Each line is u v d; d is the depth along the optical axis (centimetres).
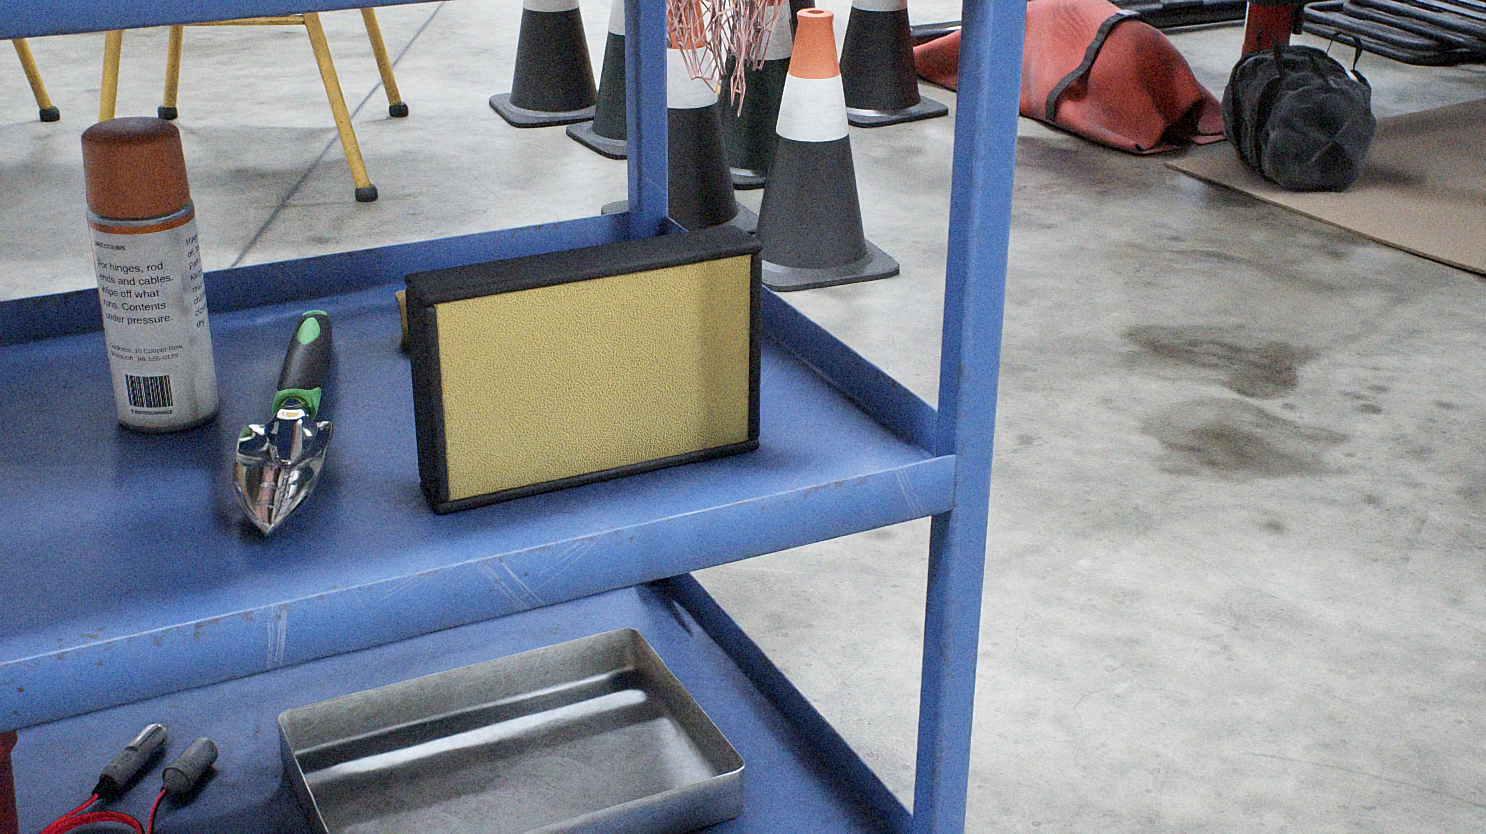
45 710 88.9
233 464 109.8
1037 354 265.5
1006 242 103.8
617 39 354.7
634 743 141.3
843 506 106.3
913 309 281.7
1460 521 218.7
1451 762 173.6
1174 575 206.2
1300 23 422.4
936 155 358.4
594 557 99.8
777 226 292.4
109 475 112.8
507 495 109.6
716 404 114.1
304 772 137.5
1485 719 180.3
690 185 307.9
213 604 98.7
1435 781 170.8
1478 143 366.1
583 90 380.0
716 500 110.3
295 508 105.8
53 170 345.1
